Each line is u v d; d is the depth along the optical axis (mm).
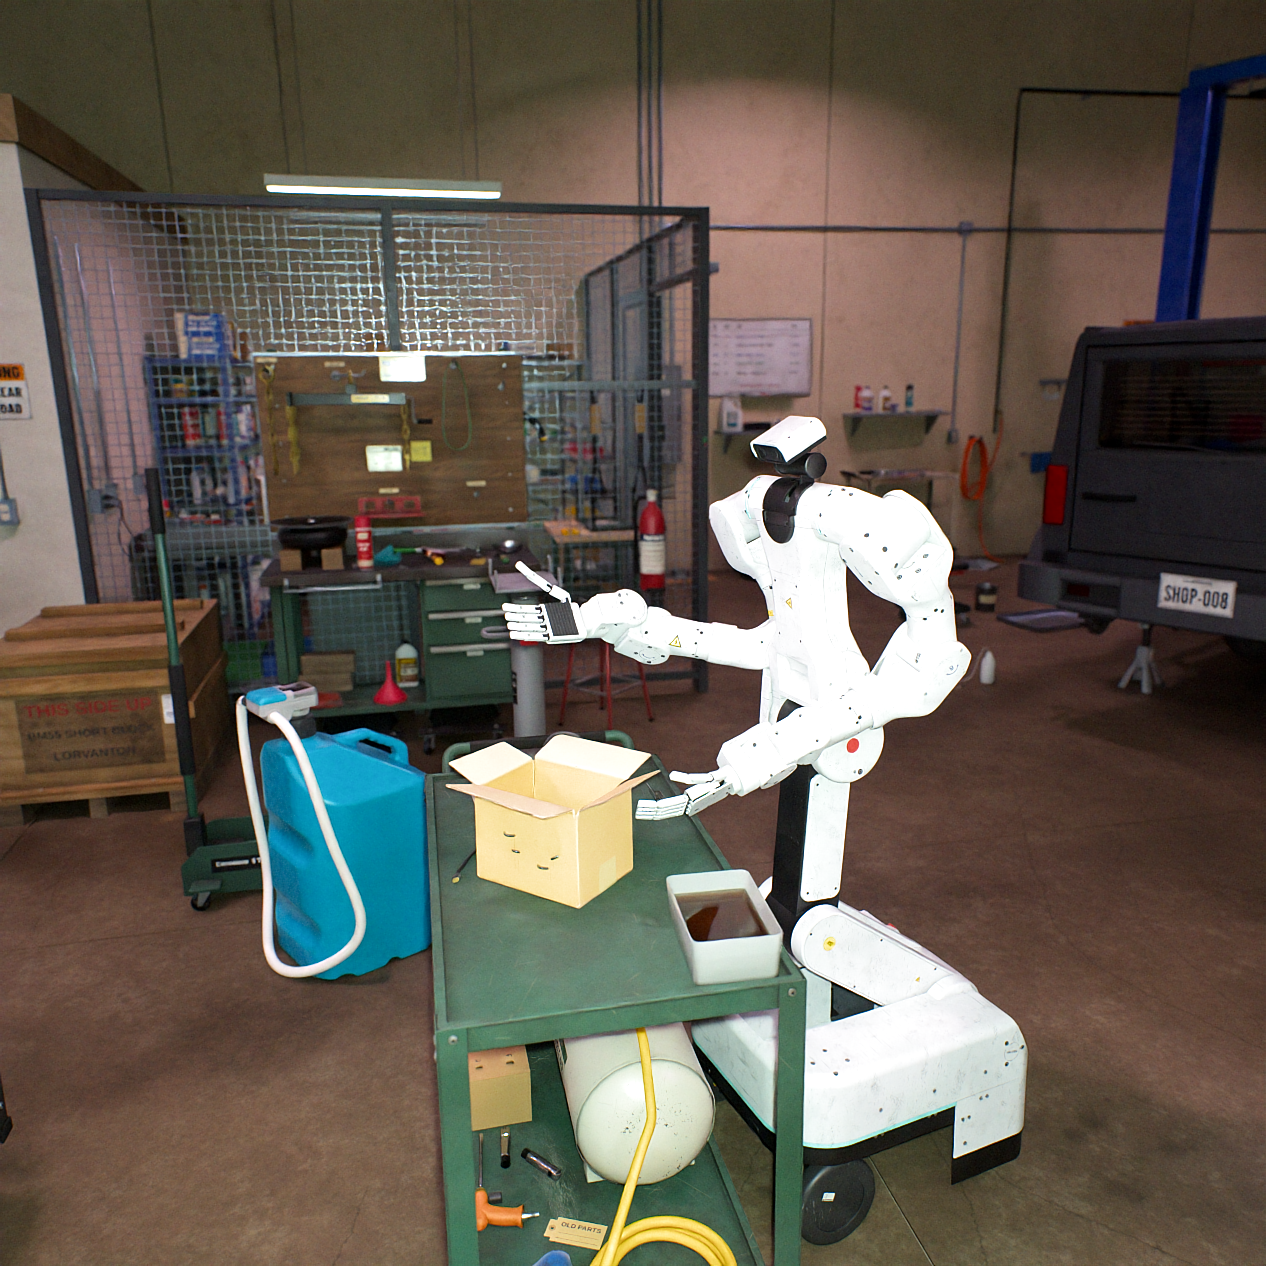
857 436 9175
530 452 8604
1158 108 9074
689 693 5618
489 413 4966
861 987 2157
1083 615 5644
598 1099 1779
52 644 4082
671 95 8207
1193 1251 2053
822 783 2054
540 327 8394
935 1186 2212
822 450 9136
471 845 1875
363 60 7704
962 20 8553
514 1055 2075
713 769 4530
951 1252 2050
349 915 2941
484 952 1527
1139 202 9233
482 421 4968
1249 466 4482
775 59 8312
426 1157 2308
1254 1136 2354
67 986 2983
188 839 3451
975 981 2942
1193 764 4533
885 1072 2008
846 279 8835
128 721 4110
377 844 2954
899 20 8447
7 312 4539
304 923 3035
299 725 2919
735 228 8543
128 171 7552
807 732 1840
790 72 8358
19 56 7267
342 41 7649
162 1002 2897
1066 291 9279
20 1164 2318
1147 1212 2145
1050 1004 2835
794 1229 1521
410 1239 2094
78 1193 2232
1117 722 5078
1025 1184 2217
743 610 7573
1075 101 8905
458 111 7913
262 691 2897
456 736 4988
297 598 4992
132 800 4285
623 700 5508
